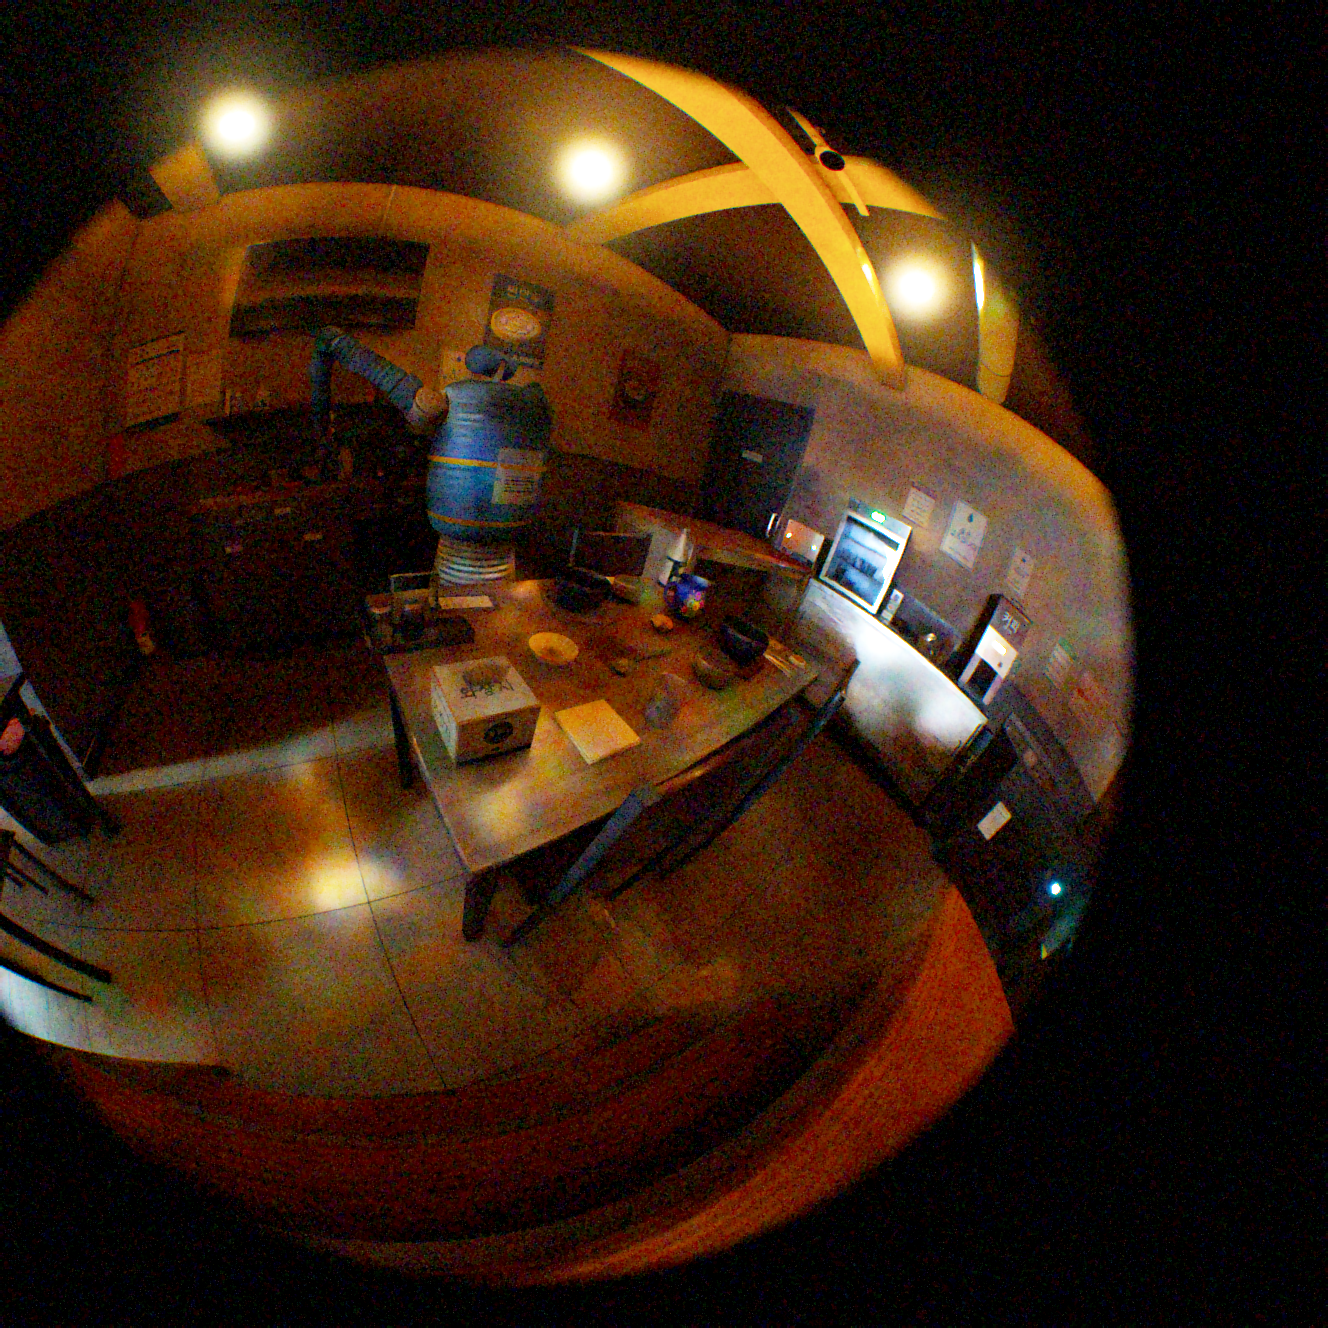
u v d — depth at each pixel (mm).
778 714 980
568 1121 172
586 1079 363
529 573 2629
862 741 1518
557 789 446
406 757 1107
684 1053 262
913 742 1178
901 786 1218
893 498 1300
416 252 896
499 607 835
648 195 519
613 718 558
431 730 497
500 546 1383
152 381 702
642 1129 150
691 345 1876
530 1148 137
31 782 323
